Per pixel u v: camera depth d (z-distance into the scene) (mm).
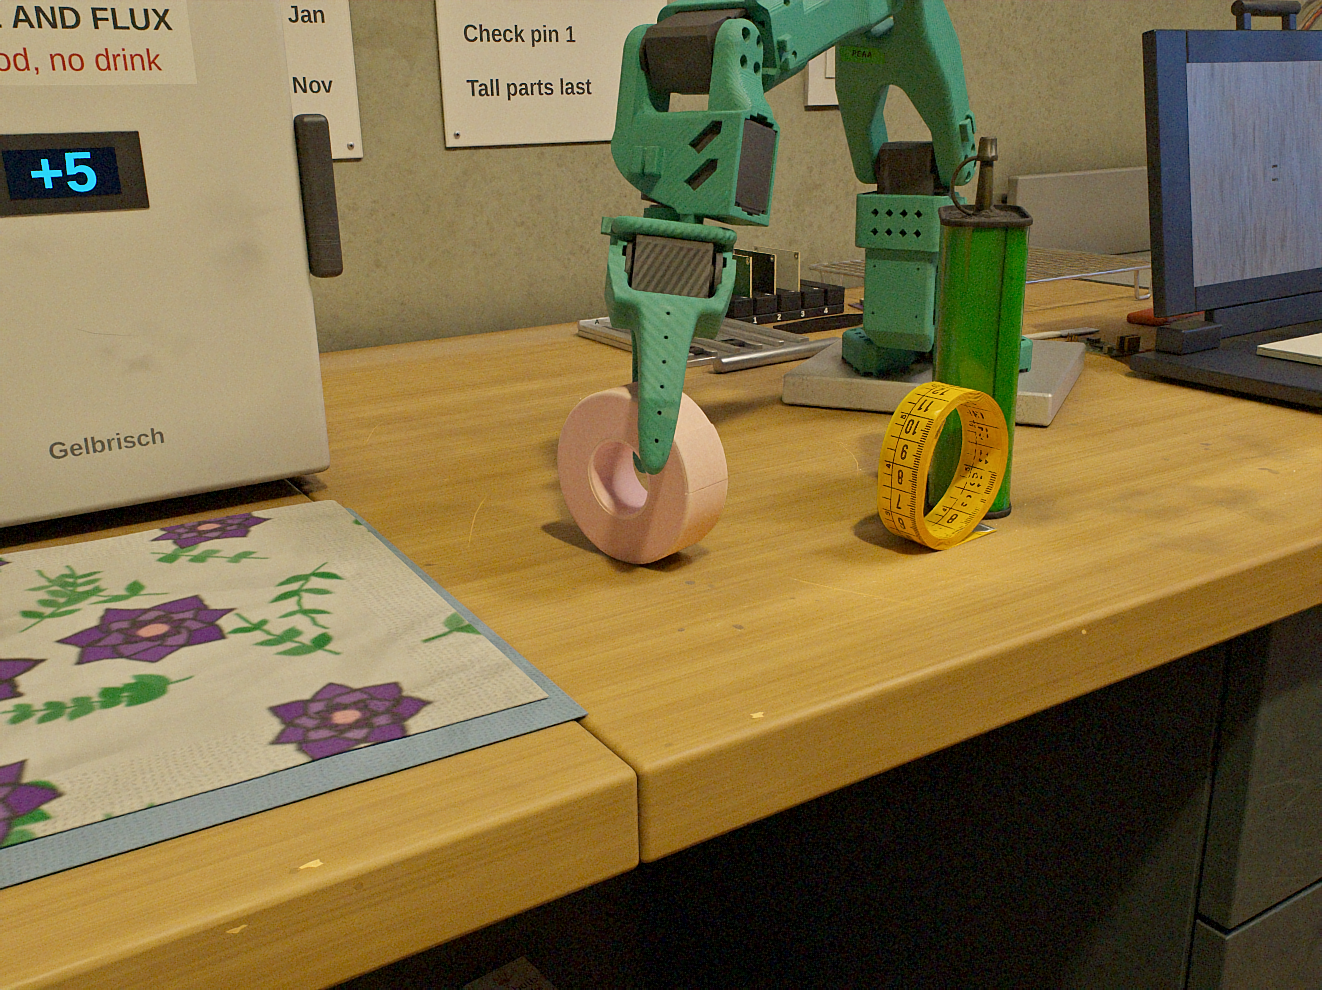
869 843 822
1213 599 467
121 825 315
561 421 700
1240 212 790
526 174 974
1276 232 811
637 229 459
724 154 456
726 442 651
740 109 455
